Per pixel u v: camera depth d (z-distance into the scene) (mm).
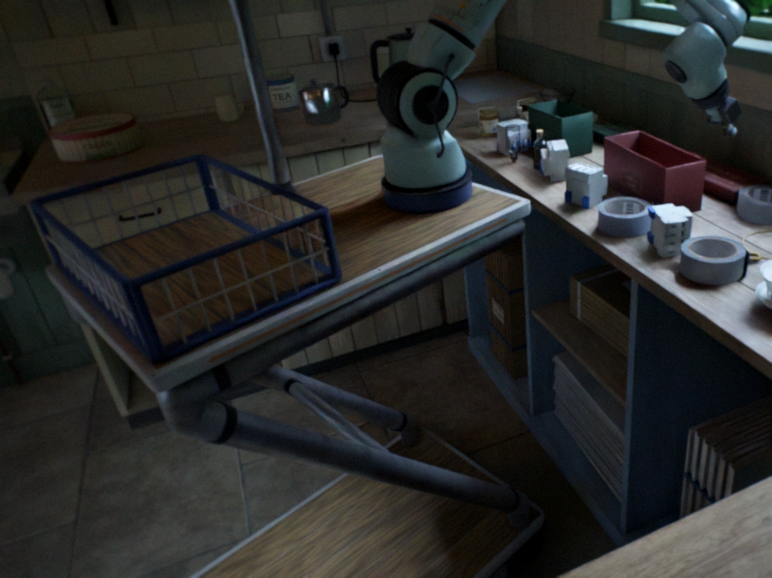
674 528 697
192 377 822
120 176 1094
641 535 1622
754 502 722
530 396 2002
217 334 850
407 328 2392
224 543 1748
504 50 2636
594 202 1462
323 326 947
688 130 1736
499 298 2110
